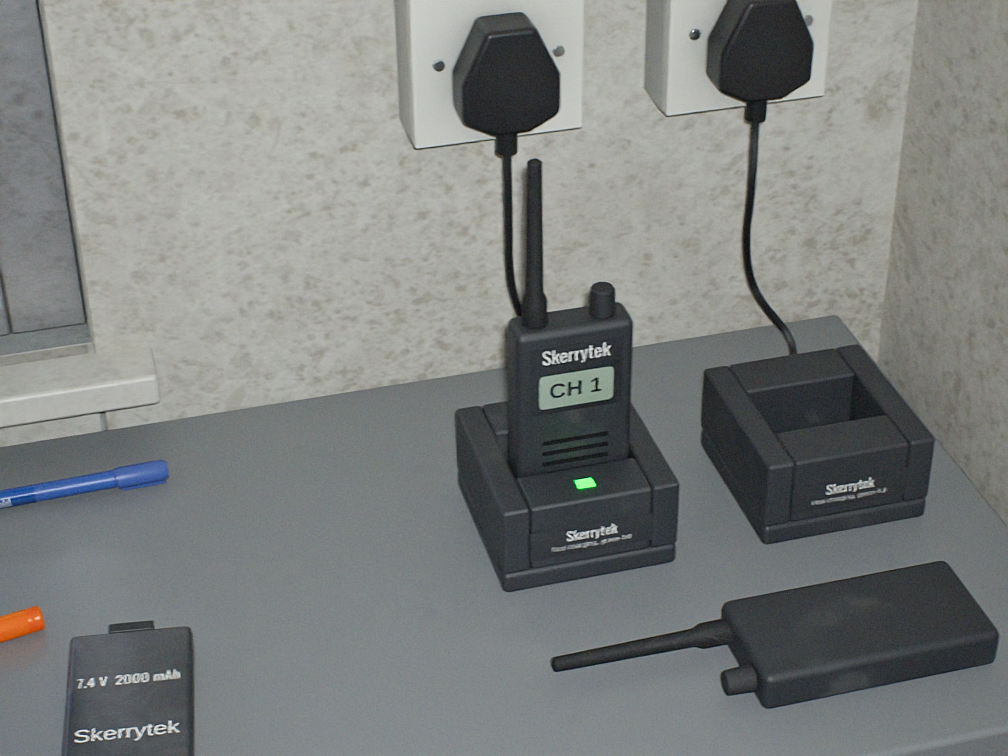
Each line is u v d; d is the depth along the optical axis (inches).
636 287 41.92
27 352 39.25
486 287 40.87
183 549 36.64
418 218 39.52
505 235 37.97
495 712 32.82
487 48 35.16
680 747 32.07
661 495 35.12
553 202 40.19
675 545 36.00
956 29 38.51
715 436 38.22
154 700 32.33
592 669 33.70
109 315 38.80
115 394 38.45
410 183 39.04
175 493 38.13
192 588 35.66
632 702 32.99
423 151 38.73
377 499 37.91
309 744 32.21
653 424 39.98
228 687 33.40
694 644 33.66
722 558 36.25
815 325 43.19
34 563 36.33
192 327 39.47
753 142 38.24
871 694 33.10
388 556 36.40
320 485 38.31
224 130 37.31
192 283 38.92
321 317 40.17
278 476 38.58
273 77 36.99
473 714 32.78
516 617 34.89
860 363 38.39
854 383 38.27
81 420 39.94
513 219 40.15
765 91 37.24
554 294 41.44
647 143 40.04
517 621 34.79
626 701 33.01
